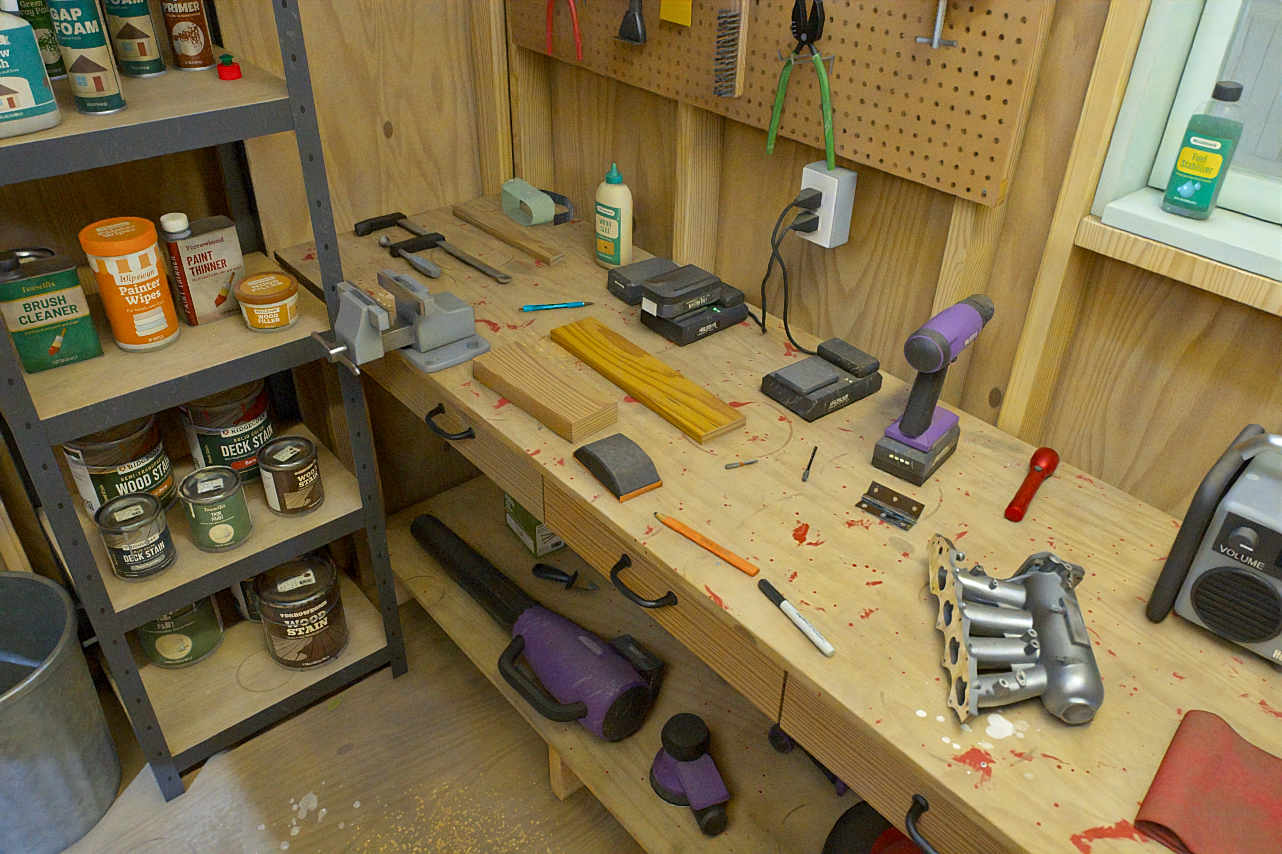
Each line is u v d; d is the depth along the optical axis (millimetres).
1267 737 1022
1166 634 1143
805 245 1794
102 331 1689
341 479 2011
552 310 1789
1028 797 956
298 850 1865
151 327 1611
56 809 1799
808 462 1412
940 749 1001
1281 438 1056
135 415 1553
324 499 1951
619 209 1851
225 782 1985
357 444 1859
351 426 1832
